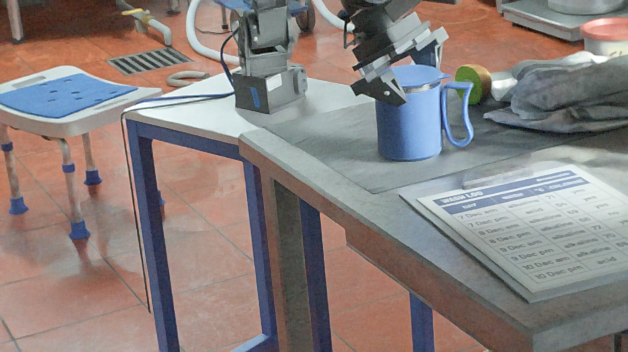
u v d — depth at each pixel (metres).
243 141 1.776
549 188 1.500
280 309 1.859
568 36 5.058
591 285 1.269
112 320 3.223
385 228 1.448
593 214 1.421
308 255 2.185
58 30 6.041
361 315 3.134
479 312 1.277
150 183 2.449
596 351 1.323
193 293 3.326
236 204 3.862
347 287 3.282
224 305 3.247
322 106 2.325
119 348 3.083
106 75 5.269
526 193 1.492
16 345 3.142
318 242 2.187
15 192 3.929
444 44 5.268
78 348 3.101
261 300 2.768
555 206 1.450
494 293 1.279
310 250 2.178
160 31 5.585
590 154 1.605
